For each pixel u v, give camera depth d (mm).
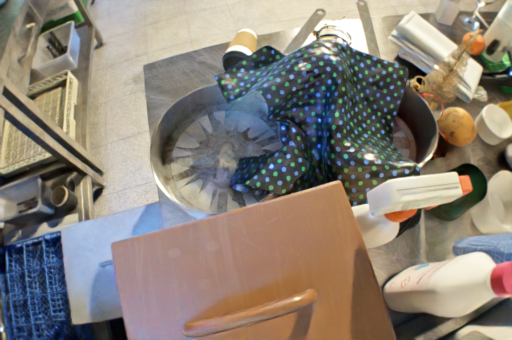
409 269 444
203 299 271
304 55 474
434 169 544
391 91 511
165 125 533
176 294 272
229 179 536
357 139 477
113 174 1491
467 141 518
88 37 1633
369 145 473
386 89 511
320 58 466
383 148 484
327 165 482
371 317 261
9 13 807
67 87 1357
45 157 1263
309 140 517
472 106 601
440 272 312
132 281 277
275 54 511
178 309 267
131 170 1498
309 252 287
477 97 595
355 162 451
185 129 576
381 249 490
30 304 1044
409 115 550
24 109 879
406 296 376
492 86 626
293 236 293
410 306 372
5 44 733
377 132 512
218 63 646
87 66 1534
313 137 517
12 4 831
